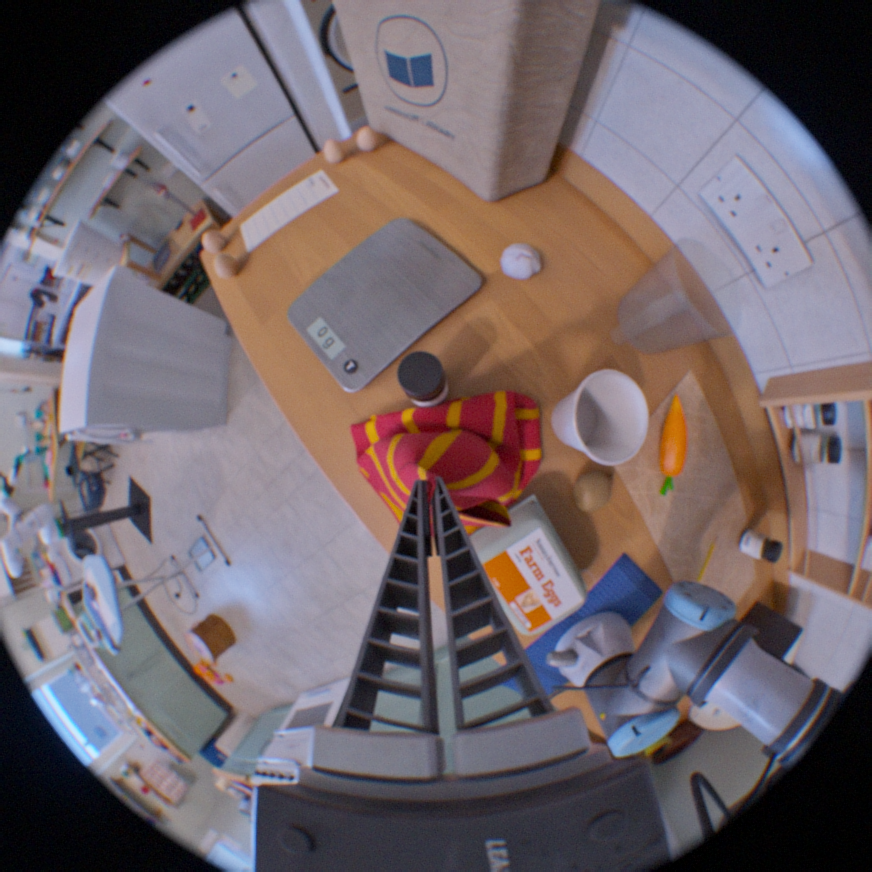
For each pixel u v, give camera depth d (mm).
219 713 1202
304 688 1340
